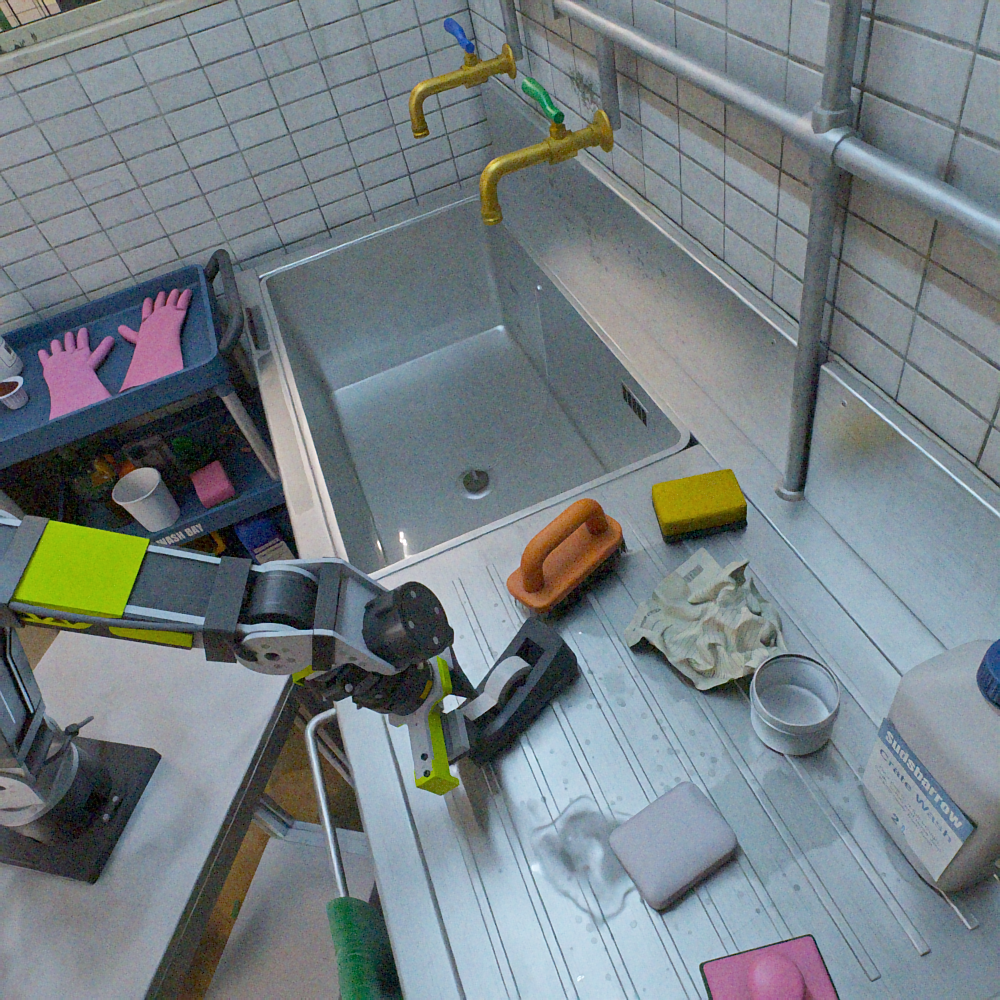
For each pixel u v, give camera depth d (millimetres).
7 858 809
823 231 667
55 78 1293
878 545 801
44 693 965
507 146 1488
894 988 595
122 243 1499
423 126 1226
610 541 875
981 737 493
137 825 821
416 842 737
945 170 556
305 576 595
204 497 1523
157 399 1296
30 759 733
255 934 1296
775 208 772
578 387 1422
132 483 1535
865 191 642
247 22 1336
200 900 780
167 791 841
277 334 1389
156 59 1325
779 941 620
